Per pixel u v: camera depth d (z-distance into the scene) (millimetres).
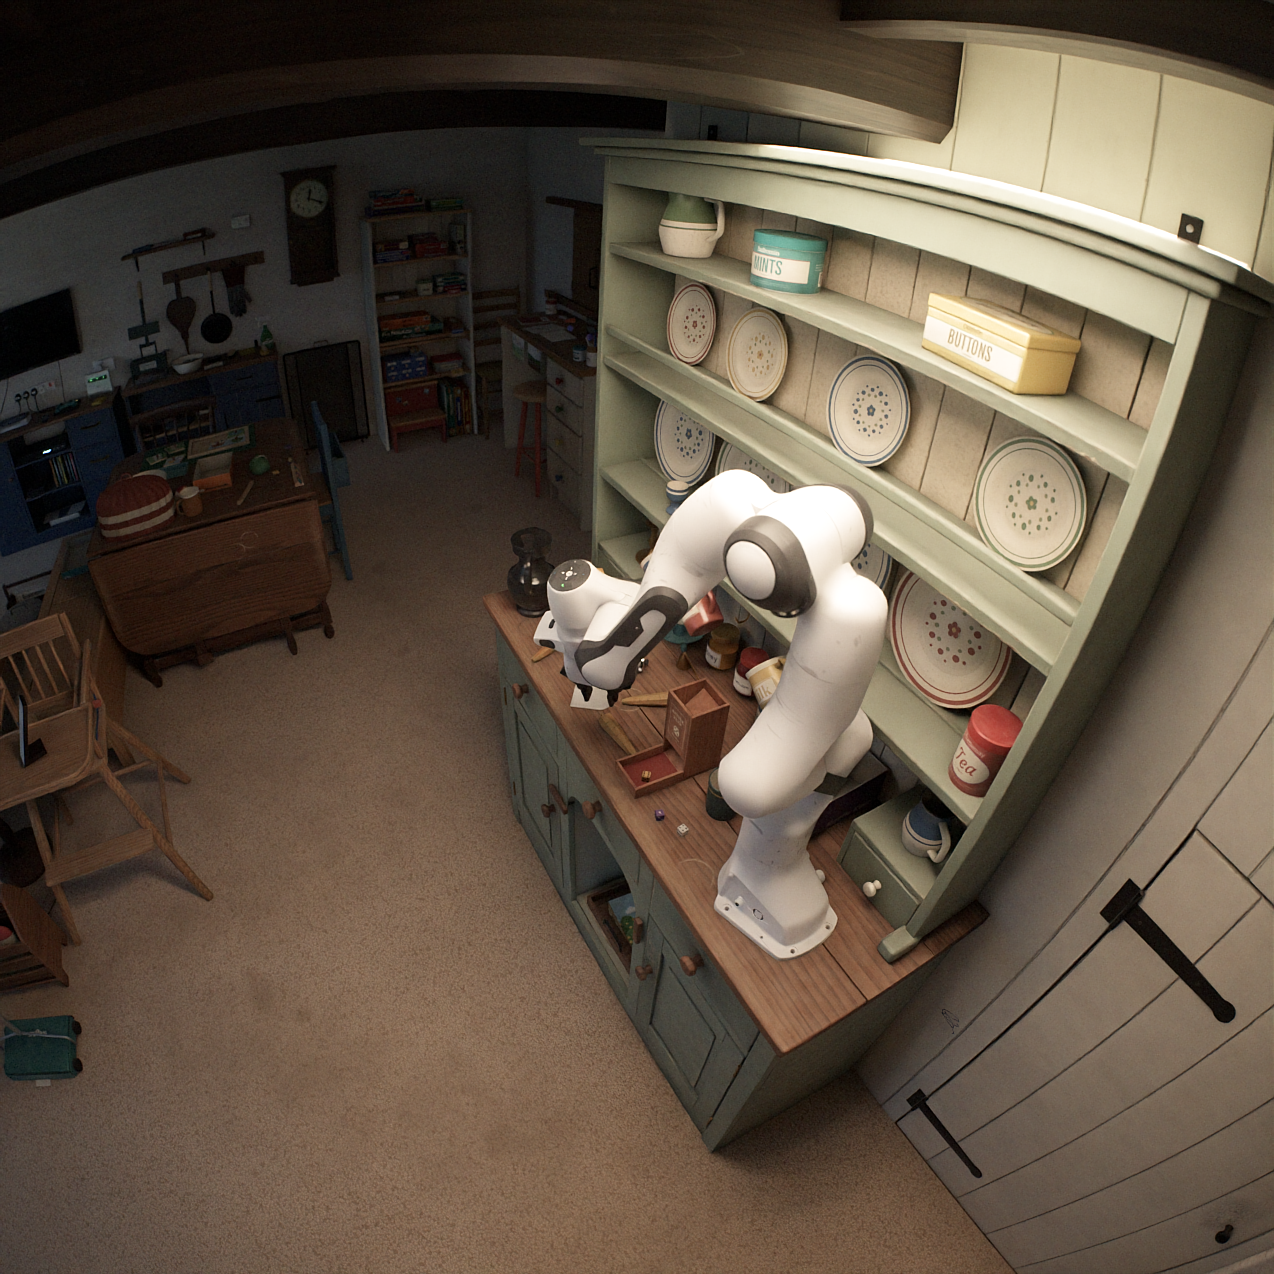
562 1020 1822
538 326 3919
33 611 2649
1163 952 835
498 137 3975
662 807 1345
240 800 2306
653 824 1312
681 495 1512
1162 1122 832
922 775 1008
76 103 363
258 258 3698
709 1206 1424
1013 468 907
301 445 2903
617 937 1852
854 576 823
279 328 4051
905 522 1000
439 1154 1483
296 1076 1587
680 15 576
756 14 606
